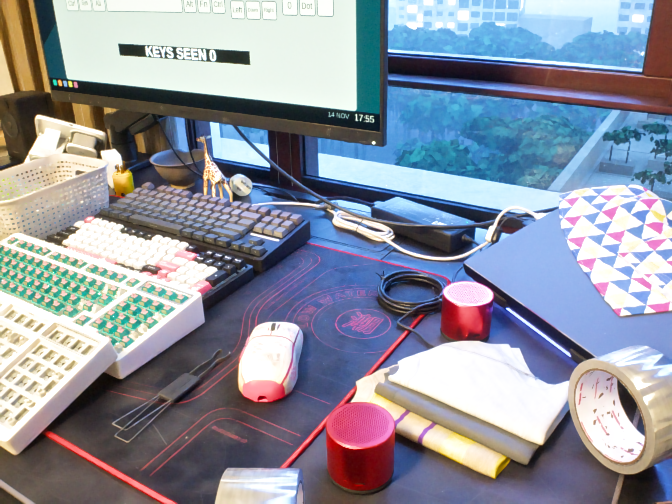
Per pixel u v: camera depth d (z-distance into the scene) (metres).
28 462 0.571
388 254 0.963
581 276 0.761
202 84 0.958
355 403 0.558
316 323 0.776
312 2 0.805
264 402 0.641
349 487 0.529
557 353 0.713
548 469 0.553
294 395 0.650
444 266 0.923
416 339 0.746
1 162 1.424
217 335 0.755
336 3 0.787
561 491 0.529
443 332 0.744
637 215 0.805
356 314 0.793
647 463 0.503
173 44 0.958
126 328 0.722
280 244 0.926
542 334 0.740
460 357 0.671
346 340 0.741
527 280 0.786
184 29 0.935
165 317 0.727
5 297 0.737
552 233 0.850
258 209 1.013
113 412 0.629
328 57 0.824
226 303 0.824
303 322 0.778
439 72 1.187
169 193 1.098
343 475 0.526
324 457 0.574
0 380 0.638
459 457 0.557
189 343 0.741
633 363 0.523
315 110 0.868
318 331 0.759
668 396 0.502
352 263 0.923
